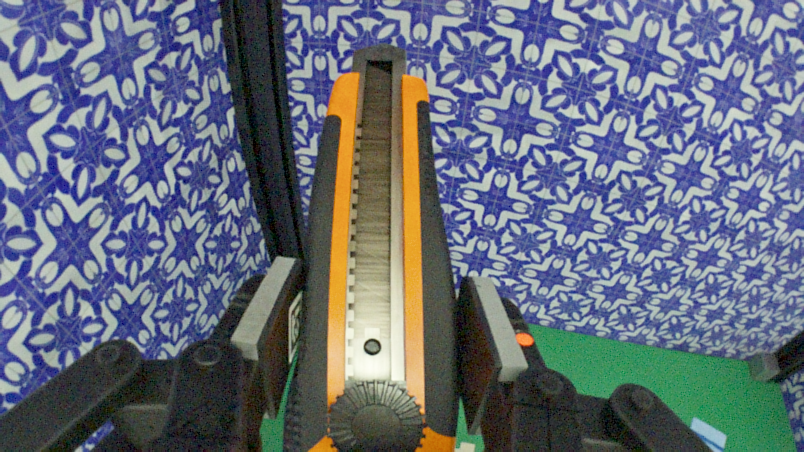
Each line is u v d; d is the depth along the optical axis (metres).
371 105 0.124
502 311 0.081
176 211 0.269
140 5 0.167
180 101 0.239
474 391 0.074
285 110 0.335
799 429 0.298
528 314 0.459
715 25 0.180
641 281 0.369
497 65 0.266
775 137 0.209
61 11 0.116
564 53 0.243
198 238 0.307
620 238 0.340
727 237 0.293
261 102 0.298
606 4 0.205
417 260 0.095
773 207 0.249
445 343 0.088
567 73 0.253
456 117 0.308
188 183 0.277
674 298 0.371
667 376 0.404
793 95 0.180
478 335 0.077
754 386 0.375
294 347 0.087
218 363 0.052
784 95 0.185
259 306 0.071
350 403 0.076
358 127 0.120
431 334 0.089
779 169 0.224
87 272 0.182
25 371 0.132
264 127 0.317
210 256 0.331
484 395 0.067
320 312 0.088
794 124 0.194
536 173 0.322
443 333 0.089
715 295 0.347
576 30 0.227
